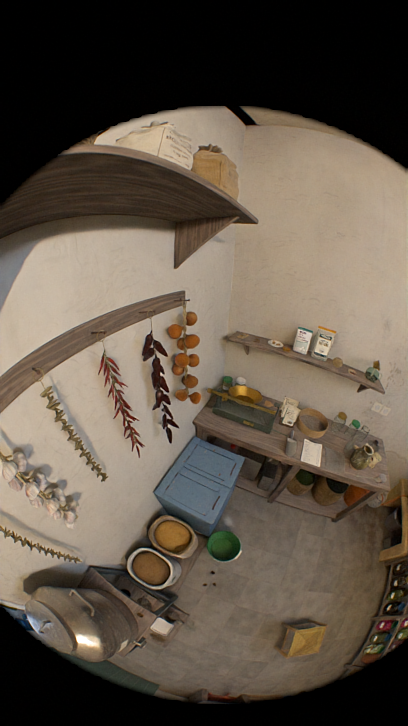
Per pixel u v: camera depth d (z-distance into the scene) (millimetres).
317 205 571
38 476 304
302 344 1130
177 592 1003
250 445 1260
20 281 164
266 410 1181
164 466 1181
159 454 1074
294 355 1146
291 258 903
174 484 1148
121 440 724
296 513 1639
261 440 1278
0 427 220
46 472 383
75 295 335
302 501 1647
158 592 973
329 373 1265
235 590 1058
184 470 1235
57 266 239
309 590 991
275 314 1195
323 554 1265
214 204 312
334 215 571
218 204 311
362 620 488
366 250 627
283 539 1435
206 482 1167
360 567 1050
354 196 385
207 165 210
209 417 1412
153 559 906
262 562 1267
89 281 353
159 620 595
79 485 530
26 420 303
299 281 980
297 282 991
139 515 1021
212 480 1200
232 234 890
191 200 277
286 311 1148
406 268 527
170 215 393
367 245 600
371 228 499
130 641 232
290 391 1514
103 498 674
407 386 964
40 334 286
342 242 678
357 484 1080
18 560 173
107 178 86
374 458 1063
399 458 1305
